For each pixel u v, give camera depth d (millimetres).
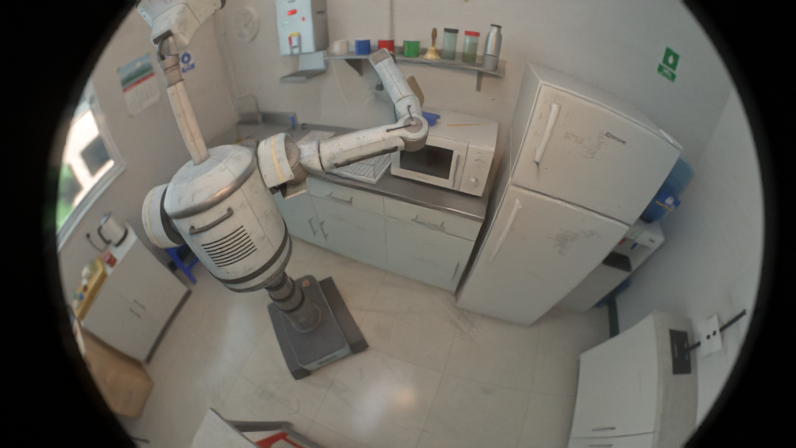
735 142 389
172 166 1368
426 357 1363
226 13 1049
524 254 1003
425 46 1065
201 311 1386
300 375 1137
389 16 966
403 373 1288
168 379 935
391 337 1446
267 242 623
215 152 519
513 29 850
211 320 1357
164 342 1120
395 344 1415
